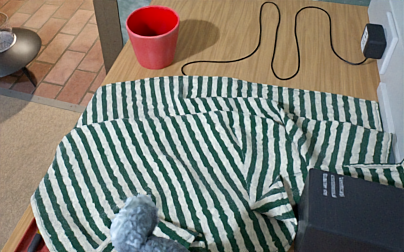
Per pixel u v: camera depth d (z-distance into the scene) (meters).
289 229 0.503
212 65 0.774
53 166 0.604
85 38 2.108
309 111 0.664
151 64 0.758
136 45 0.733
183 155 0.608
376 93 0.690
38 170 1.465
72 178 0.582
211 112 0.646
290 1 0.940
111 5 1.178
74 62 1.953
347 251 0.411
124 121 0.650
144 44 0.718
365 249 0.399
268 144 0.604
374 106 0.663
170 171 0.582
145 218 0.351
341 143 0.577
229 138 0.610
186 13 0.925
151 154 0.604
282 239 0.499
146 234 0.343
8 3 2.448
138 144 0.623
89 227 0.525
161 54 0.739
